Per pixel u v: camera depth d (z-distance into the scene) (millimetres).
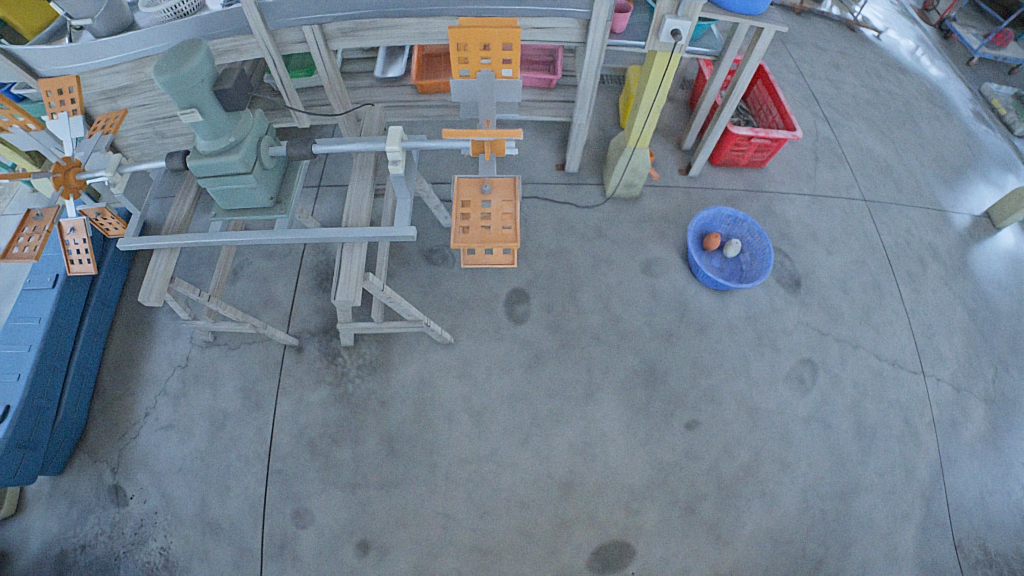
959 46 3387
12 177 812
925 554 1379
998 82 3151
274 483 1451
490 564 1390
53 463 1296
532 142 2179
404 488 1482
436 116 1827
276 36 1357
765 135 1879
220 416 1536
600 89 2381
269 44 1328
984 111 2867
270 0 1199
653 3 1643
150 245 1126
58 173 990
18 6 1253
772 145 2004
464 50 882
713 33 1811
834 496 1509
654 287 1866
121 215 1708
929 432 1620
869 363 1759
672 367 1719
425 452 1540
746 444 1597
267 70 1718
